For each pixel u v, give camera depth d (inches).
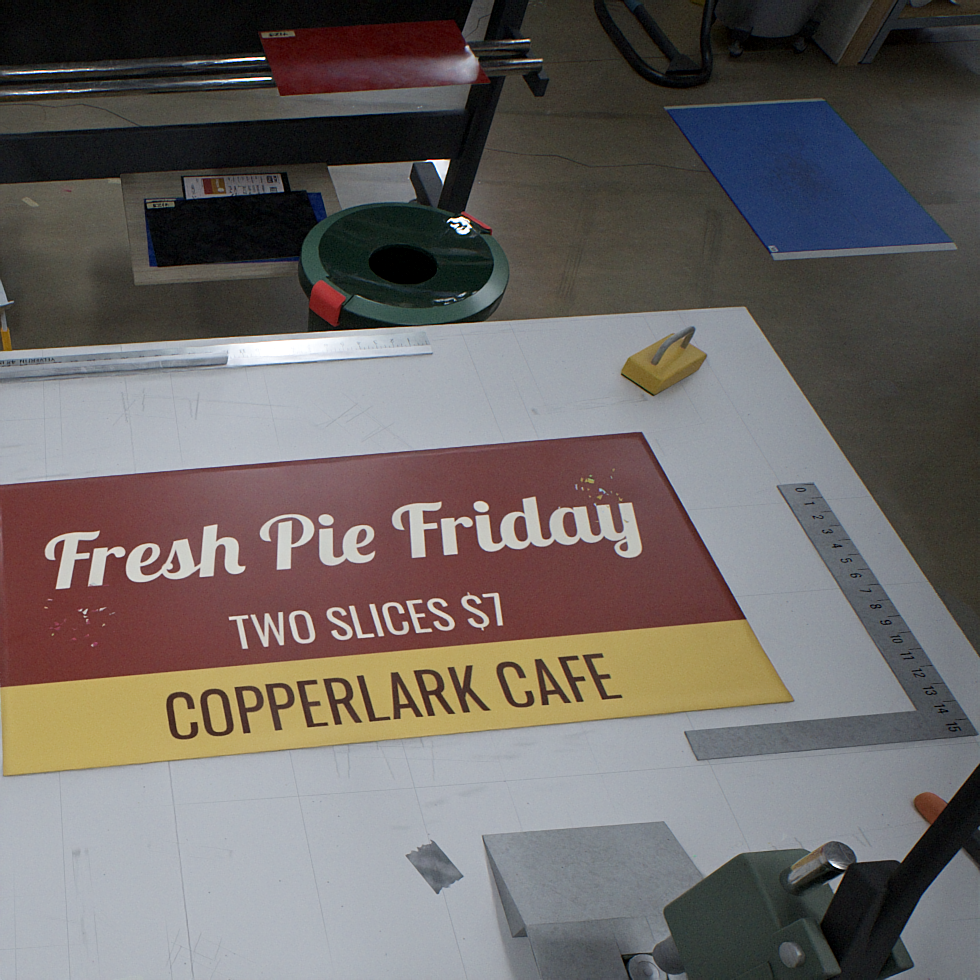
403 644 43.38
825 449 49.56
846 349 105.41
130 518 47.67
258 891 37.30
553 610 44.28
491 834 38.42
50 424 51.37
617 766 39.97
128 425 51.25
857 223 117.38
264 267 94.32
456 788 39.54
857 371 103.49
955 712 40.98
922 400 100.95
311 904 36.99
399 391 52.36
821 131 128.50
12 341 108.16
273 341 54.74
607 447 49.82
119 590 45.27
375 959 35.83
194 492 48.55
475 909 36.79
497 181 123.71
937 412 99.96
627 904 35.44
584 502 47.81
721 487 48.25
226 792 39.59
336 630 43.85
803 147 126.50
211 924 36.63
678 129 129.69
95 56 98.07
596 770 39.89
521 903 35.66
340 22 96.43
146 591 45.21
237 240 96.57
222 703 41.83
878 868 23.21
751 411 51.13
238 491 48.54
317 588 45.16
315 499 48.17
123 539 46.95
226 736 40.91
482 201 121.38
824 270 112.91
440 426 50.86
